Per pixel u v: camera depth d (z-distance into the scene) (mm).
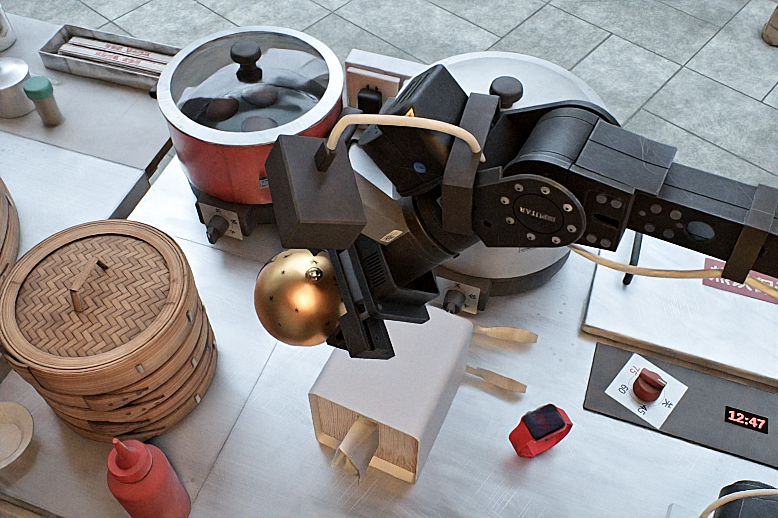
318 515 819
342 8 2738
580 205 408
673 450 868
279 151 450
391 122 417
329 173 452
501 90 857
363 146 486
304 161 448
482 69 935
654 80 2487
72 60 1268
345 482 843
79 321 764
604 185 402
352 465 814
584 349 952
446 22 2686
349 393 768
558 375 929
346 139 986
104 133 1202
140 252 825
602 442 874
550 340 960
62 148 1177
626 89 2458
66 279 795
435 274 953
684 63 2546
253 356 944
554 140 426
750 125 2351
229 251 1049
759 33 2652
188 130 942
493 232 459
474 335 965
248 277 1021
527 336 947
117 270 803
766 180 2201
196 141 946
